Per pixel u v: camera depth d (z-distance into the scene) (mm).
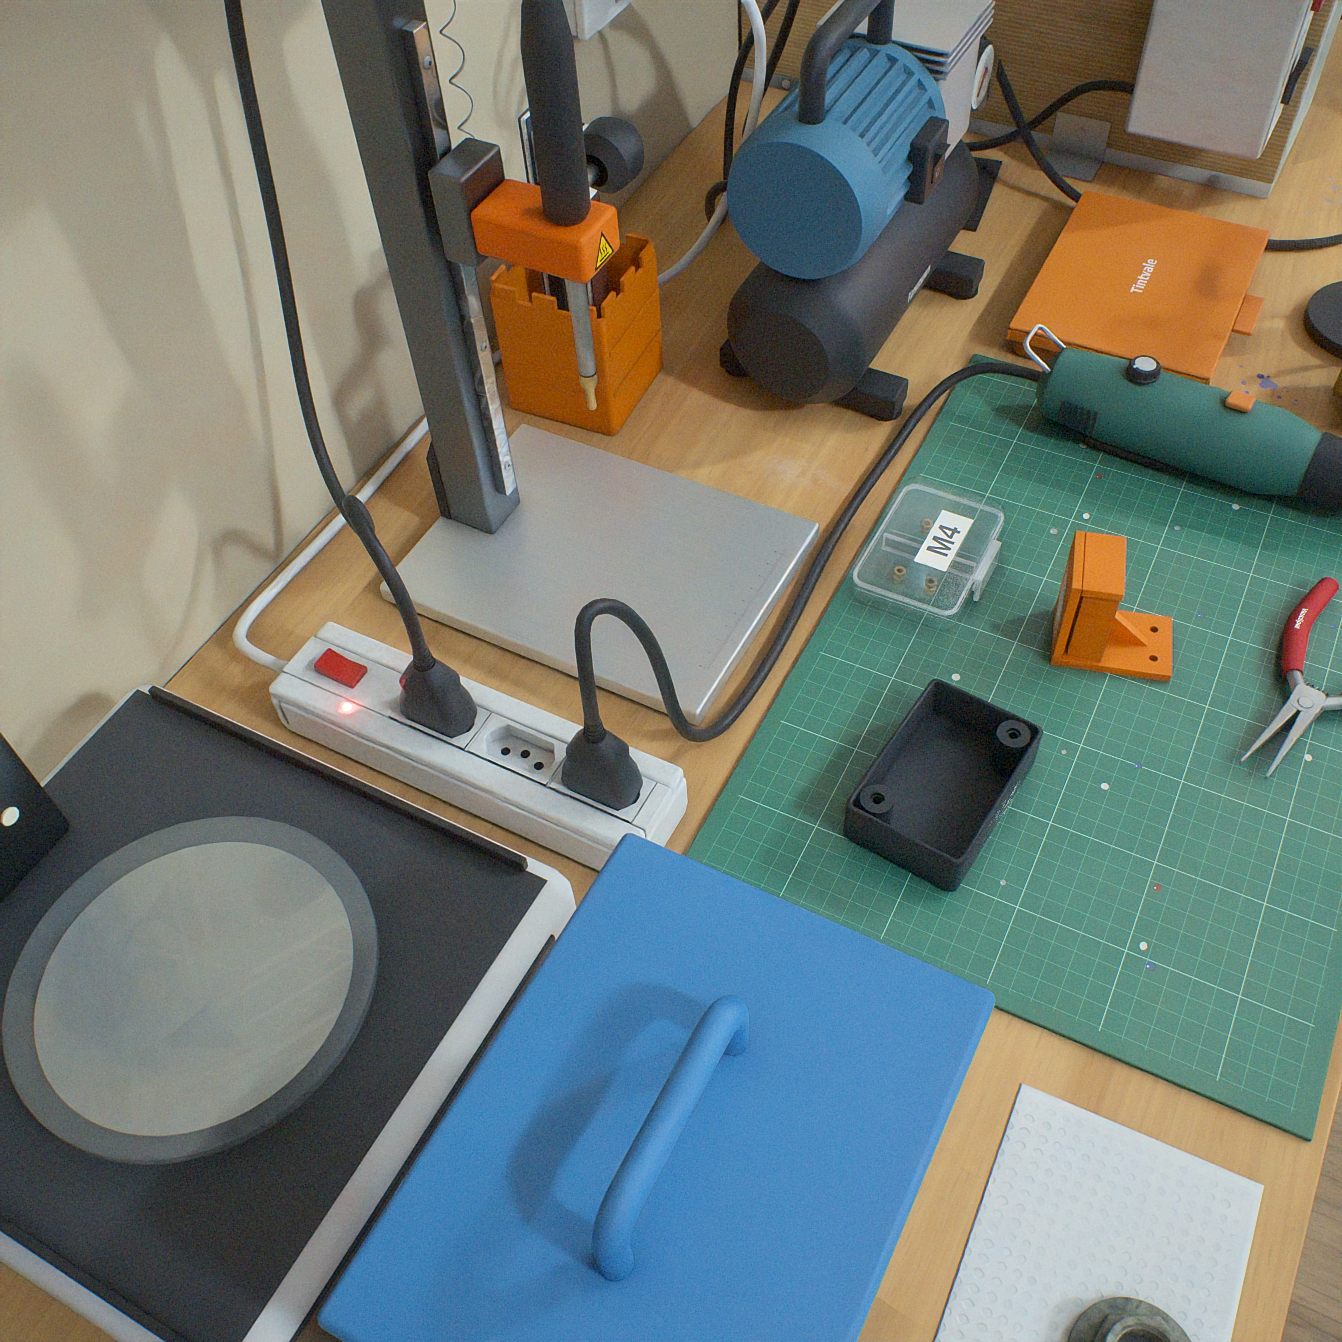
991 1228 526
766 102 1066
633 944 416
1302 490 737
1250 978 584
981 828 605
